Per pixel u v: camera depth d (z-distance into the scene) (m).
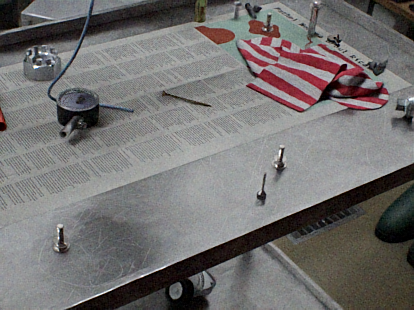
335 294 2.008
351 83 1.109
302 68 1.140
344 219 2.258
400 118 1.092
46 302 0.764
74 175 0.929
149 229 0.862
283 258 1.725
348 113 1.092
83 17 1.223
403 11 2.412
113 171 0.941
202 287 1.589
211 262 0.831
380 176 0.943
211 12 1.317
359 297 2.006
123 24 1.255
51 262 0.809
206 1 1.263
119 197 0.903
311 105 1.098
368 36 1.291
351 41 1.271
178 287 1.594
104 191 0.909
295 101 1.101
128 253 0.829
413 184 2.224
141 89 1.098
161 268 0.787
